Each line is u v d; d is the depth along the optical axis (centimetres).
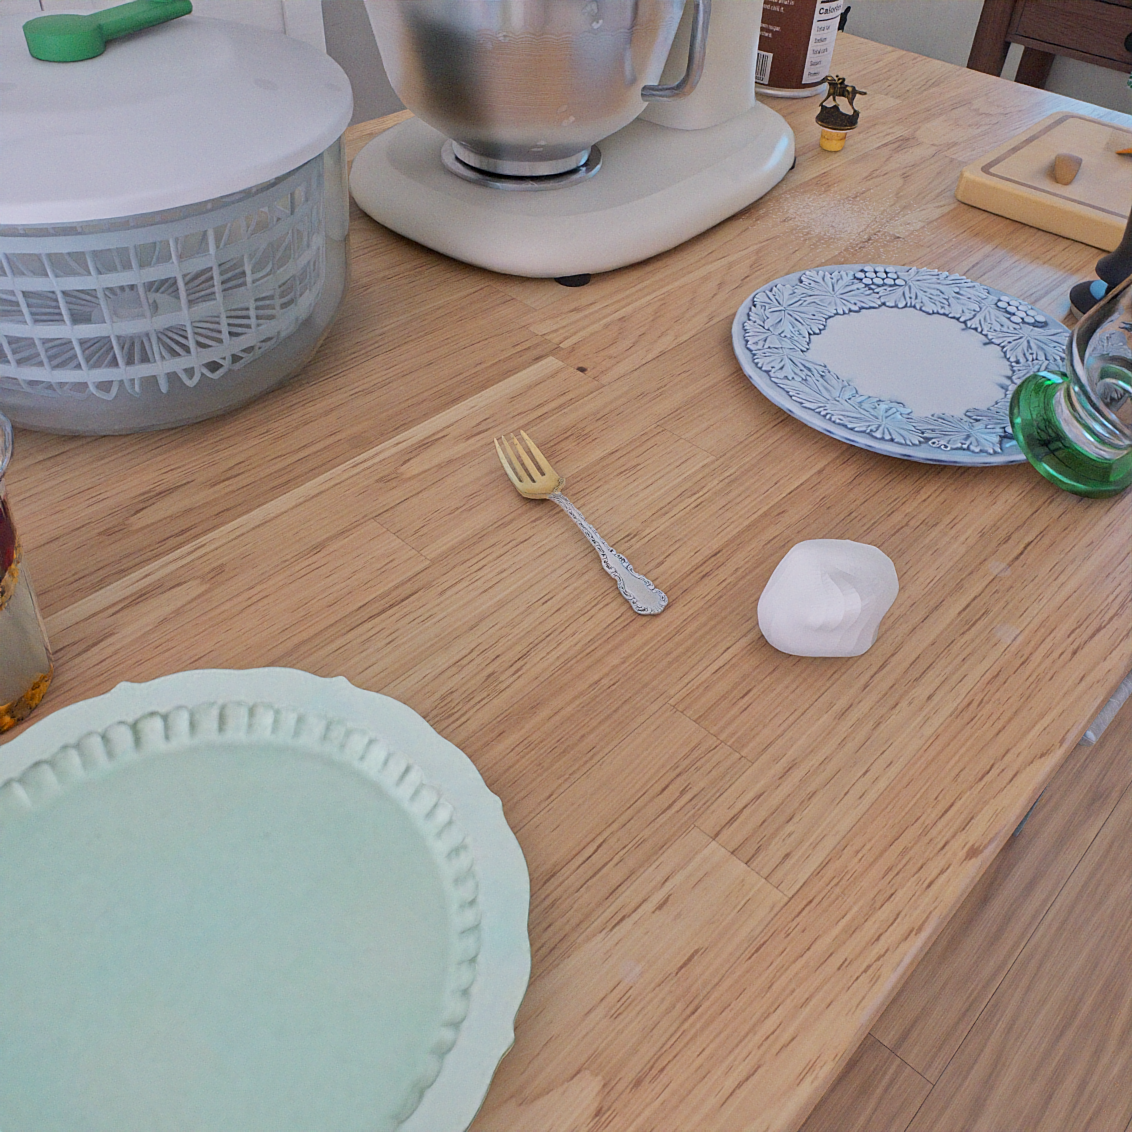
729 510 50.6
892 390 57.1
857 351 60.0
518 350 60.3
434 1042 30.4
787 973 33.5
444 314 62.9
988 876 140.3
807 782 39.0
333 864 34.6
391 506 49.5
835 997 33.0
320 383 56.8
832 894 35.6
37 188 42.0
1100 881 140.6
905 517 50.8
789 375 56.7
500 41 57.6
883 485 52.6
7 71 47.4
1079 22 183.9
